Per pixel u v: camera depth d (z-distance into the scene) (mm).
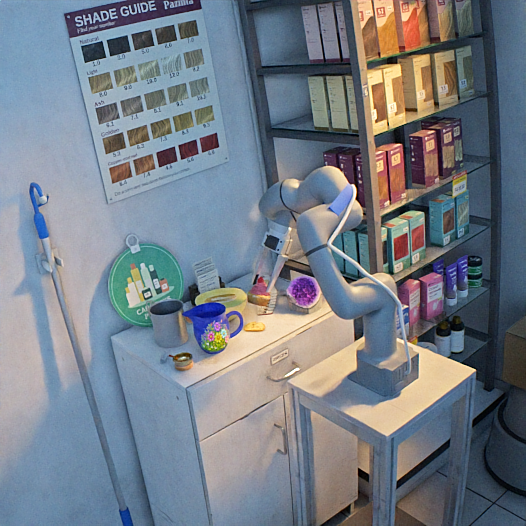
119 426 2072
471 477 2045
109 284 1883
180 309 1757
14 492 1960
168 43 1808
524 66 1846
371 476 1857
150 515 2235
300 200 1547
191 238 2013
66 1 1655
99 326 1944
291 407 1606
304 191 1518
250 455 1729
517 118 1945
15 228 1752
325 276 1381
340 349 1788
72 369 1940
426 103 1780
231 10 1878
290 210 1590
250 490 1768
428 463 2065
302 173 2138
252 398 1674
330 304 1394
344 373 1548
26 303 1821
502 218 2146
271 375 1684
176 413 1693
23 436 1924
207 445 1645
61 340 1899
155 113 1845
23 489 1972
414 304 1979
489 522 1838
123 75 1772
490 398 2216
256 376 1660
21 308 1818
